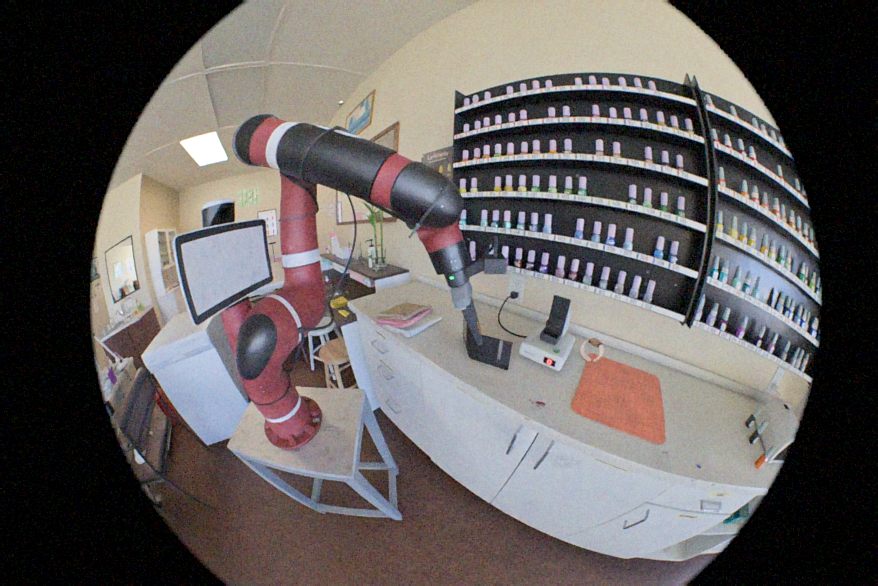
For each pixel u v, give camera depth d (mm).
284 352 323
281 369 358
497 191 650
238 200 2316
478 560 412
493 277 855
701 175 214
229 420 638
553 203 597
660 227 382
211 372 564
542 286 720
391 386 883
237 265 260
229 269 239
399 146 1001
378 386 1033
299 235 378
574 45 258
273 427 335
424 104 786
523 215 647
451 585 280
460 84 622
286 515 414
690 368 361
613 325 568
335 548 359
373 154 211
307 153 186
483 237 825
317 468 316
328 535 415
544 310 739
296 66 532
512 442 393
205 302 180
